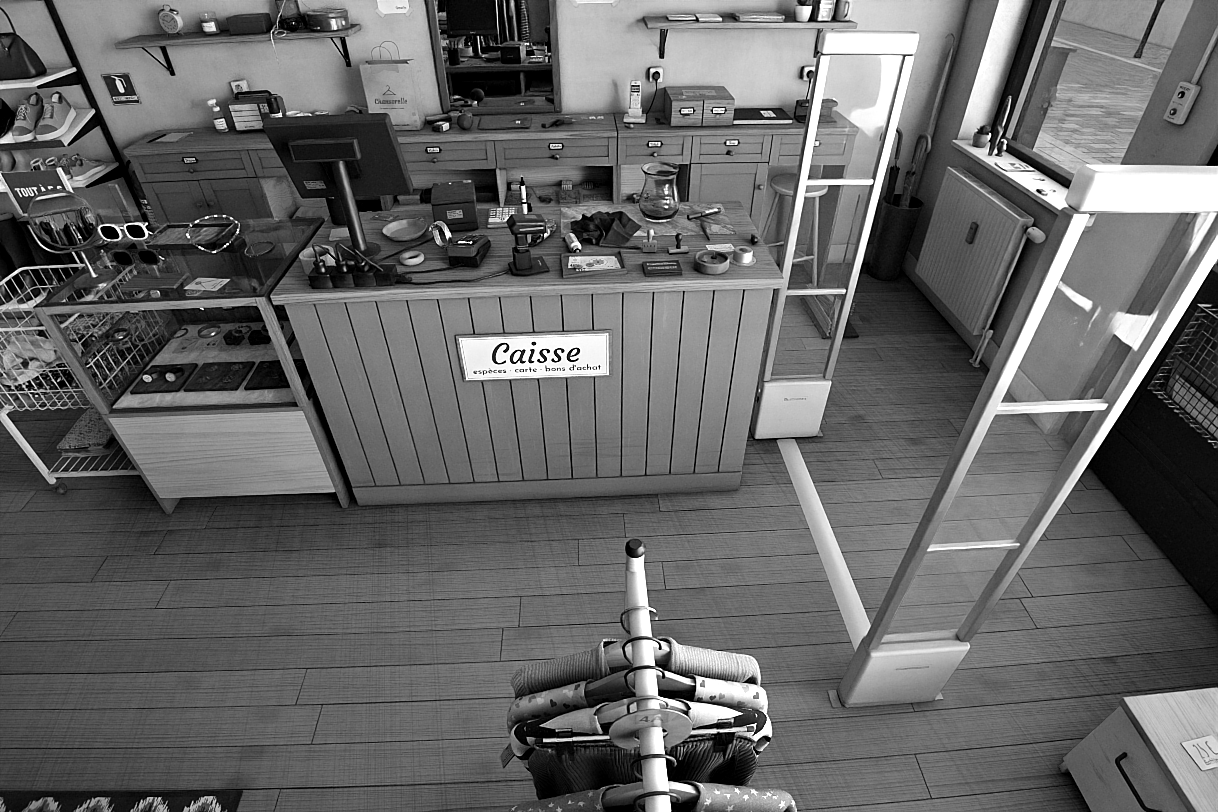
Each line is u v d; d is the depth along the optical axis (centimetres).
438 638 195.2
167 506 233.1
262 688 182.2
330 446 224.0
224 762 165.8
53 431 272.6
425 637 195.5
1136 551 217.6
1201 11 186.9
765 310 193.0
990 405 108.1
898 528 227.8
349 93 318.2
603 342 196.7
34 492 243.6
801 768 164.6
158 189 307.8
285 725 173.8
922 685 170.2
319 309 184.9
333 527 230.1
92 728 172.0
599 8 300.4
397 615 201.6
